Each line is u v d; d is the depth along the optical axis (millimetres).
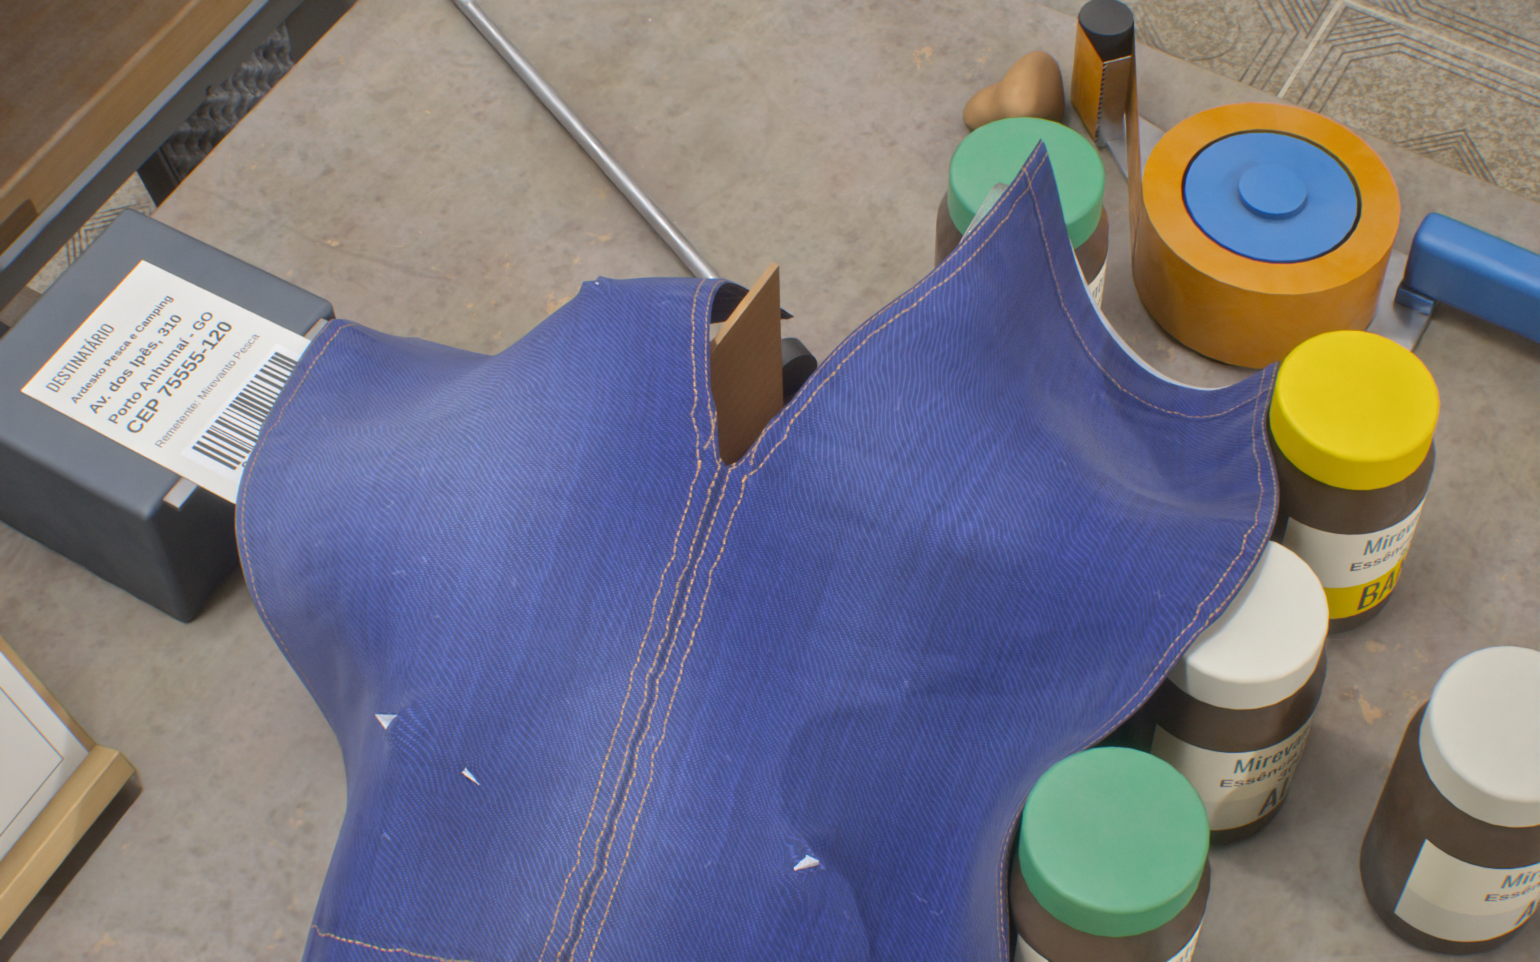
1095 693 817
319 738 921
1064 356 900
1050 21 1139
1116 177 1080
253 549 862
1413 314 1026
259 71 2019
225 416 916
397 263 1059
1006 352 860
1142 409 918
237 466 903
